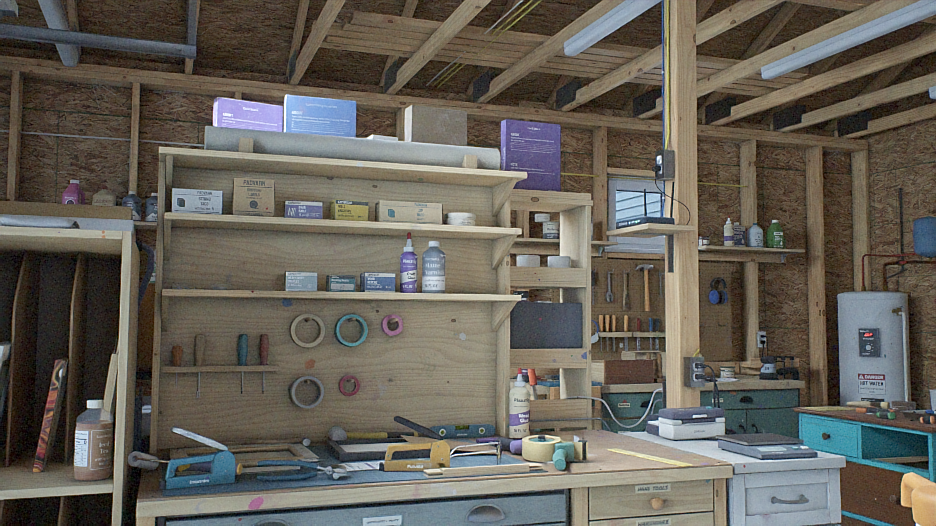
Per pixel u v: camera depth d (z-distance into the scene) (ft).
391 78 17.384
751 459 7.754
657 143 20.275
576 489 7.113
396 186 9.087
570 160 19.466
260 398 8.479
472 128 18.701
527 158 10.093
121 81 15.940
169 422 8.182
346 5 16.365
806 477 7.885
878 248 21.436
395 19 14.236
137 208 15.267
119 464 5.951
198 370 8.137
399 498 6.502
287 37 16.866
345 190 8.898
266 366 8.352
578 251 10.310
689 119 10.348
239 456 7.634
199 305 8.339
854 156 22.101
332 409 8.713
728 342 19.962
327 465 7.208
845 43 13.697
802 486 7.894
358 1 16.321
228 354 8.402
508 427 9.079
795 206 21.525
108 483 5.947
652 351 18.868
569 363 9.949
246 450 7.822
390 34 14.797
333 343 8.757
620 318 19.040
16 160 15.262
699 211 20.555
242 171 8.557
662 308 19.420
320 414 8.669
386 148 8.575
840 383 20.353
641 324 19.210
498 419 9.232
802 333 21.356
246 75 17.124
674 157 10.311
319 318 8.641
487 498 6.888
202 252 8.379
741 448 7.977
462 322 9.244
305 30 16.773
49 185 15.797
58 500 7.843
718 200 20.758
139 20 15.969
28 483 5.945
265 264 8.576
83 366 7.852
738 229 20.013
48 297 7.916
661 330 19.375
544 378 18.097
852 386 19.853
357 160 8.517
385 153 8.568
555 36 14.713
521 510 6.961
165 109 16.563
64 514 6.686
